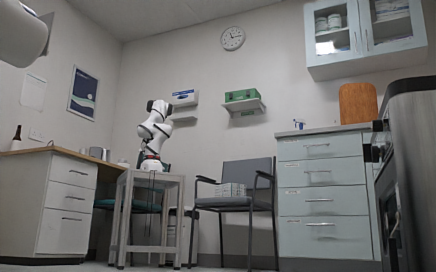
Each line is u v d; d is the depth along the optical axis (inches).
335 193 88.42
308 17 114.92
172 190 131.87
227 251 116.26
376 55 102.37
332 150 91.68
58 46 132.67
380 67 108.62
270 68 128.42
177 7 139.77
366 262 83.67
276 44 130.13
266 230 112.68
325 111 115.21
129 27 153.61
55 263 94.65
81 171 103.23
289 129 118.81
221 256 113.87
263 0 134.14
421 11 99.91
